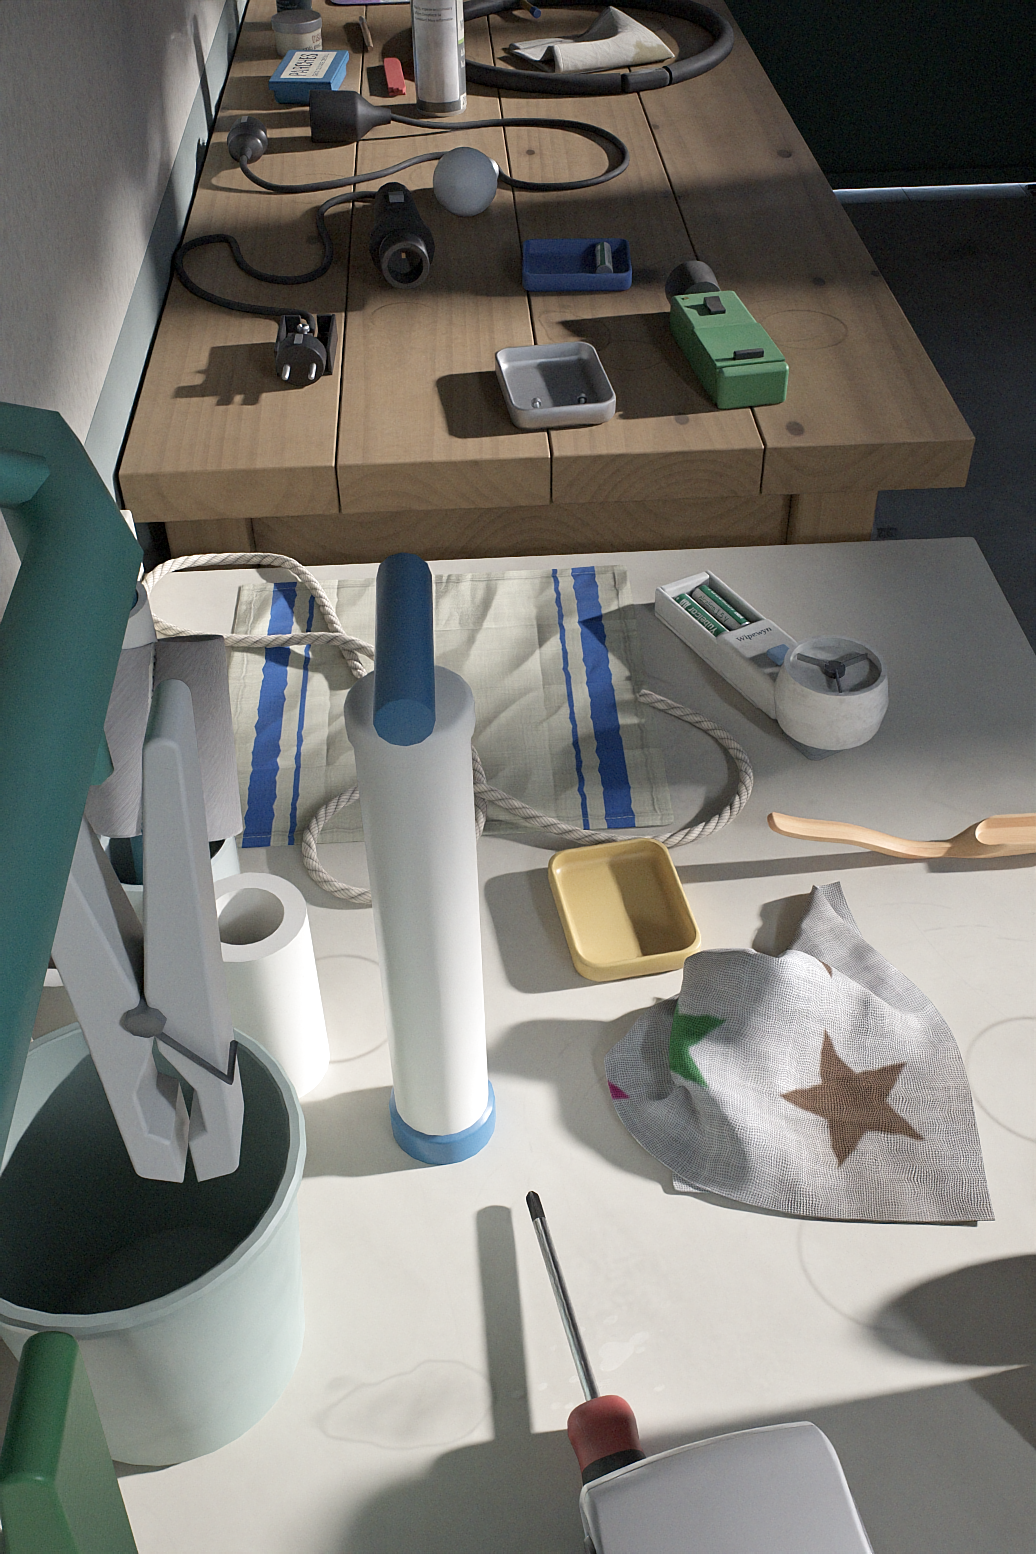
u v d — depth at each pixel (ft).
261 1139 1.913
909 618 3.197
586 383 3.645
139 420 3.552
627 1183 2.170
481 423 3.520
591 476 3.446
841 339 3.823
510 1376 1.956
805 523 3.720
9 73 2.726
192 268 4.206
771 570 3.339
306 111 5.184
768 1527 1.172
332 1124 2.253
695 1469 1.191
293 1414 1.922
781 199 4.530
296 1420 1.916
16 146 2.748
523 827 2.723
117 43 3.670
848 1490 1.191
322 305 4.014
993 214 12.031
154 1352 1.644
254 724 2.956
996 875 2.624
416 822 1.752
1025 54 11.791
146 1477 1.865
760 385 3.523
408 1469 1.868
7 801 0.388
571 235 4.346
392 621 1.648
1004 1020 2.384
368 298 4.043
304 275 4.108
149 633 2.051
